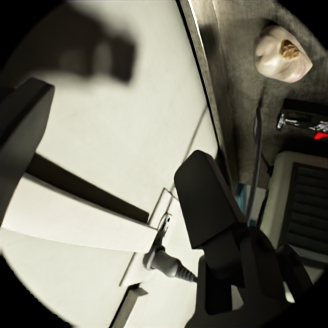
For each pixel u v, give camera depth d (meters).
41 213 0.073
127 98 0.126
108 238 0.114
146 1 0.118
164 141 0.180
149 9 0.123
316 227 0.227
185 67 0.187
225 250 0.051
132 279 0.172
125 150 0.135
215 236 0.055
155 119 0.160
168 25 0.147
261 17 0.164
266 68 0.170
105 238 0.112
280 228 0.251
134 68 0.126
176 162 0.213
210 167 0.066
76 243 0.093
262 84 0.242
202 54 0.181
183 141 0.218
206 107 0.261
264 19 0.165
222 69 0.235
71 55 0.085
